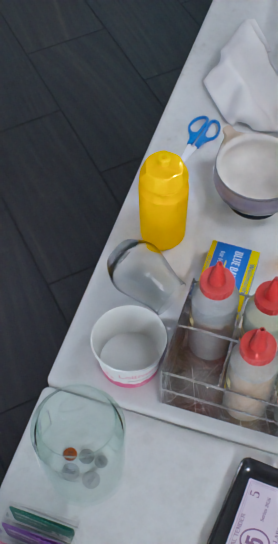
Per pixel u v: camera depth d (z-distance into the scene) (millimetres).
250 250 1238
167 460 1092
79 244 2367
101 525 1043
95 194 2469
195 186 1354
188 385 1147
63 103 2684
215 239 1294
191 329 1090
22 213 2431
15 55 2817
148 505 1058
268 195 1319
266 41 1550
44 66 2784
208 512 1052
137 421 1124
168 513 1052
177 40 2854
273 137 1303
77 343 1192
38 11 2949
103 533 1038
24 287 2286
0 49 2835
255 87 1474
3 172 2520
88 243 2369
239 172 1340
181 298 1234
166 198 1167
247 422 1116
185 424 1124
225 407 1082
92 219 2417
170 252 1280
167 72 2766
